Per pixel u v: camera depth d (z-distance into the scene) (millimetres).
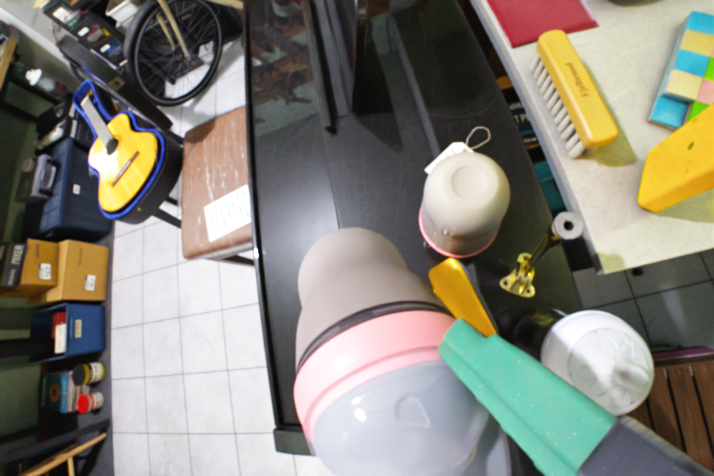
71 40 714
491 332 183
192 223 1014
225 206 987
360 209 379
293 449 443
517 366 51
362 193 383
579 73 277
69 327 1467
